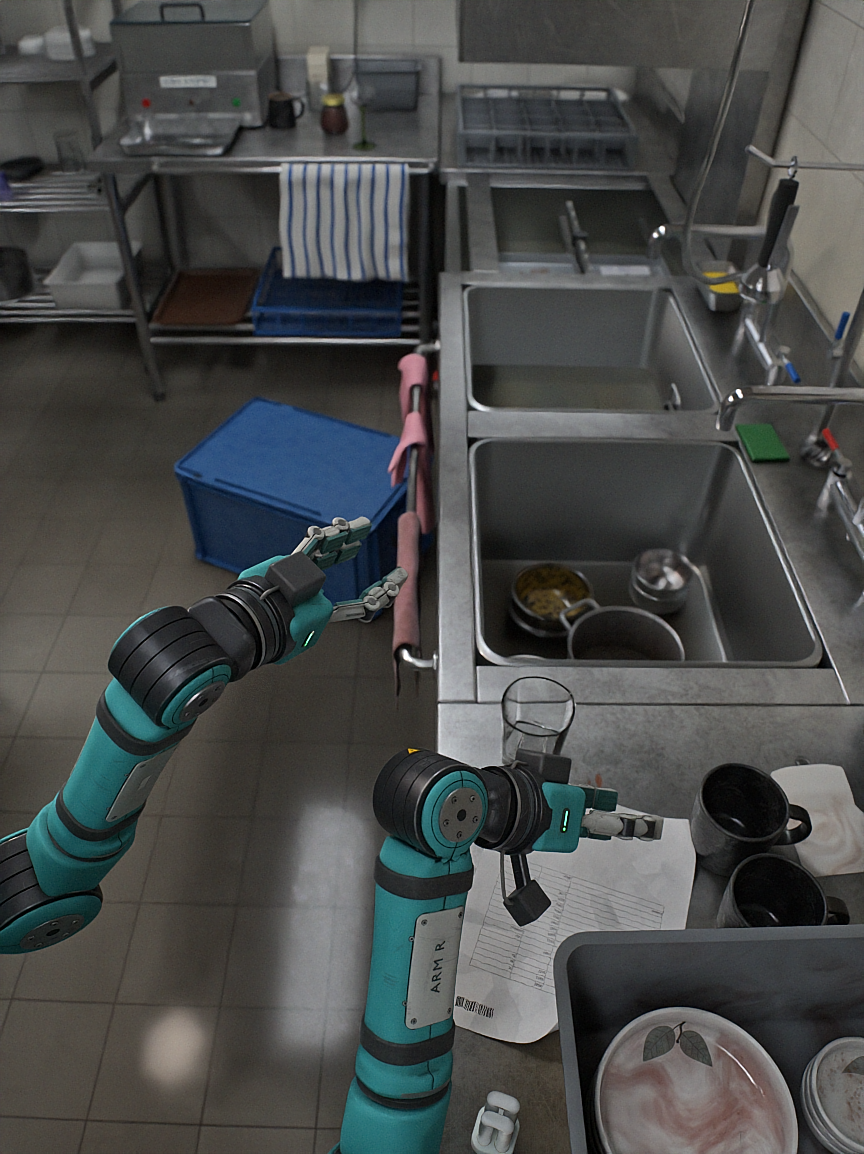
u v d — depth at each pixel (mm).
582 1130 591
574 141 2447
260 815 1880
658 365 1938
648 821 715
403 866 602
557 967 675
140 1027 1555
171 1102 1466
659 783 970
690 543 1604
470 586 1197
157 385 3028
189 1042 1539
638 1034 702
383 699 2115
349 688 2138
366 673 2173
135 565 2451
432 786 591
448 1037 613
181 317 3019
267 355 3303
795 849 911
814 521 1305
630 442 1451
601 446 1455
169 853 1811
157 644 573
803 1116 722
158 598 2356
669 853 906
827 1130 679
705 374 1612
